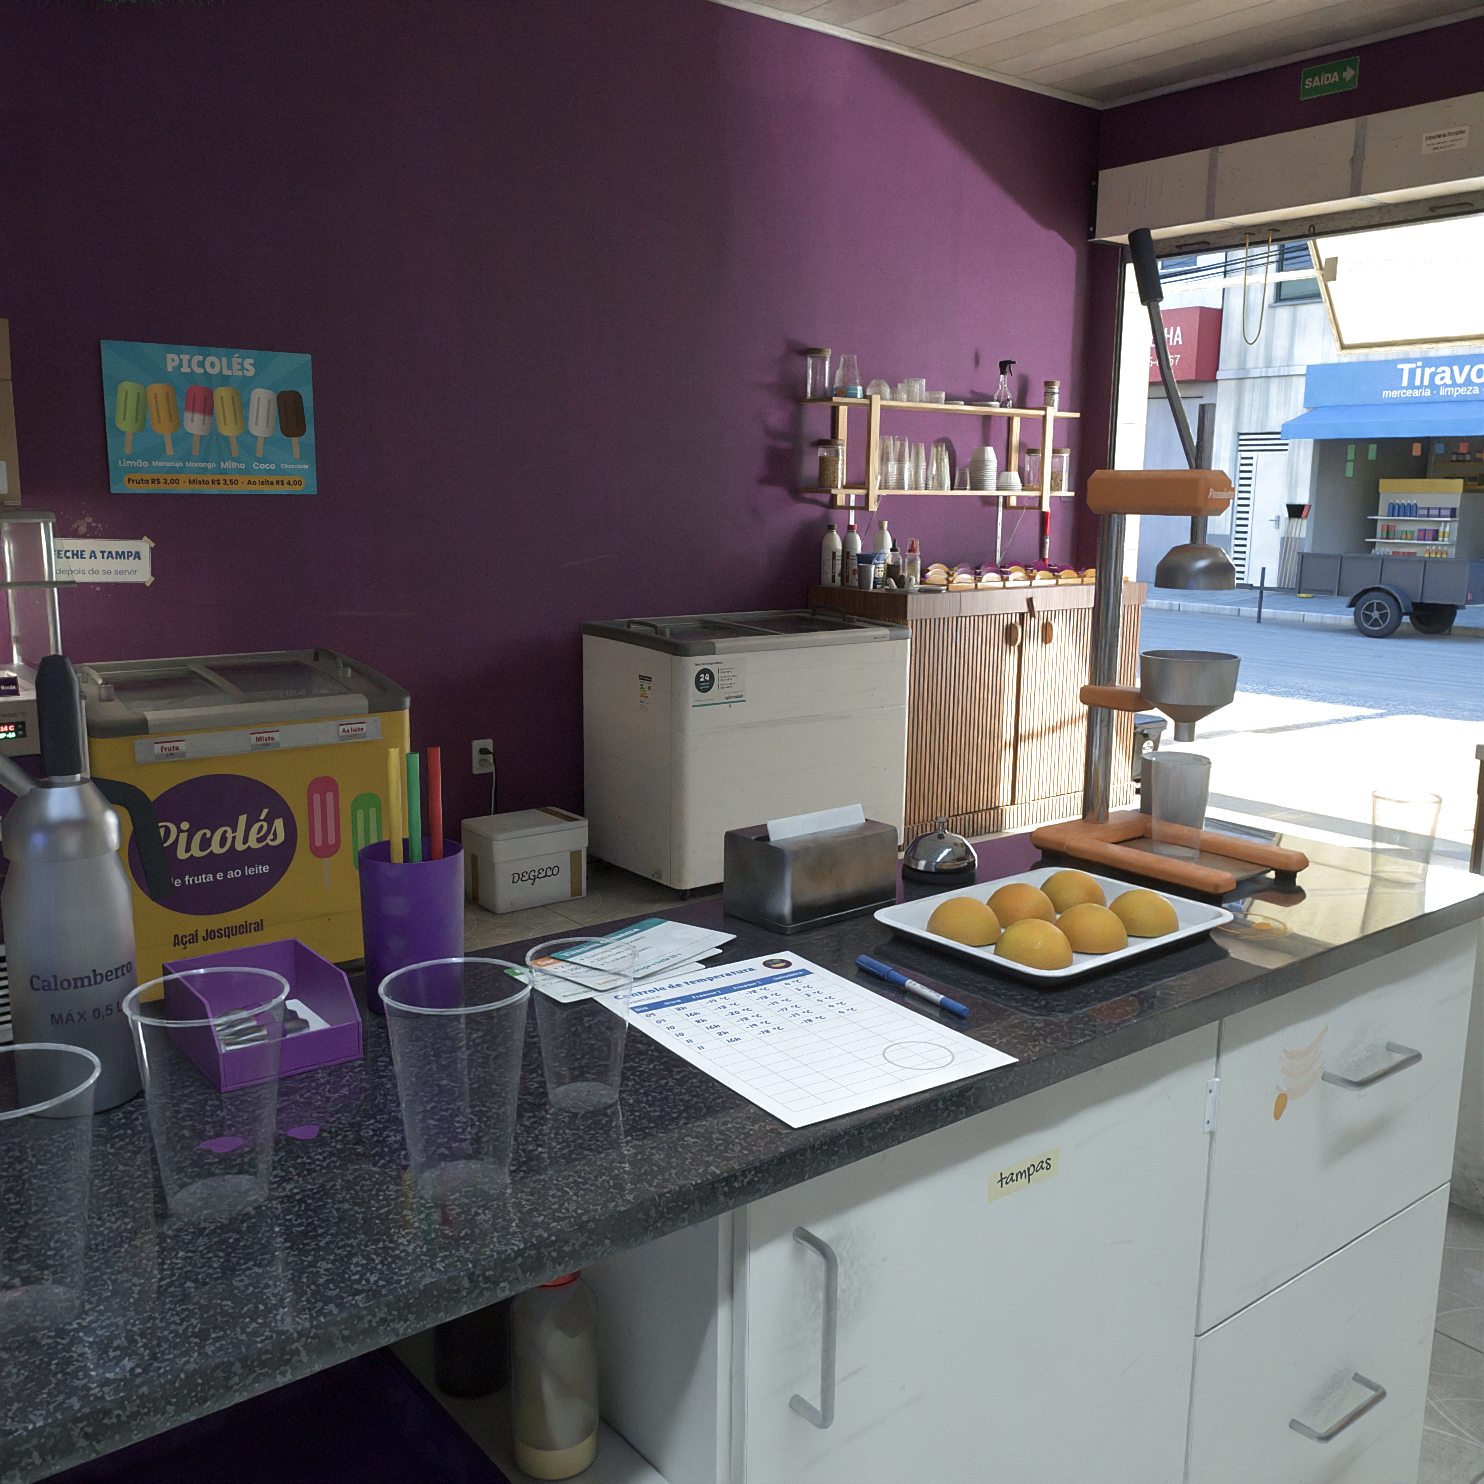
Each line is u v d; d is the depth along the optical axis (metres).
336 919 3.803
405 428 4.448
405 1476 1.010
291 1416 1.074
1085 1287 1.179
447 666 4.664
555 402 4.768
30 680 3.463
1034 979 1.200
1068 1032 1.105
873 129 5.457
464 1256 0.774
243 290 4.076
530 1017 1.123
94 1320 0.711
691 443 5.143
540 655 4.880
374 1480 1.006
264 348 4.138
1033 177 6.052
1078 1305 1.177
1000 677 5.566
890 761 5.061
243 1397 0.692
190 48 3.891
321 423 4.278
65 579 3.895
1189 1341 1.301
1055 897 1.408
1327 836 5.661
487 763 4.756
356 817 3.794
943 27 5.245
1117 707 1.600
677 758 4.486
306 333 4.208
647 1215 0.838
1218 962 1.274
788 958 1.267
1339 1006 1.385
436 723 4.670
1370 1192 1.491
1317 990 1.352
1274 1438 1.437
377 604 4.478
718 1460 0.961
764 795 4.710
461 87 4.395
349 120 4.193
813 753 4.820
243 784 3.587
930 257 5.746
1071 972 1.185
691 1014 1.132
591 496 4.912
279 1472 1.013
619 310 4.870
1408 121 4.972
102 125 3.784
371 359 4.345
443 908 1.112
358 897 3.833
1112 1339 1.218
